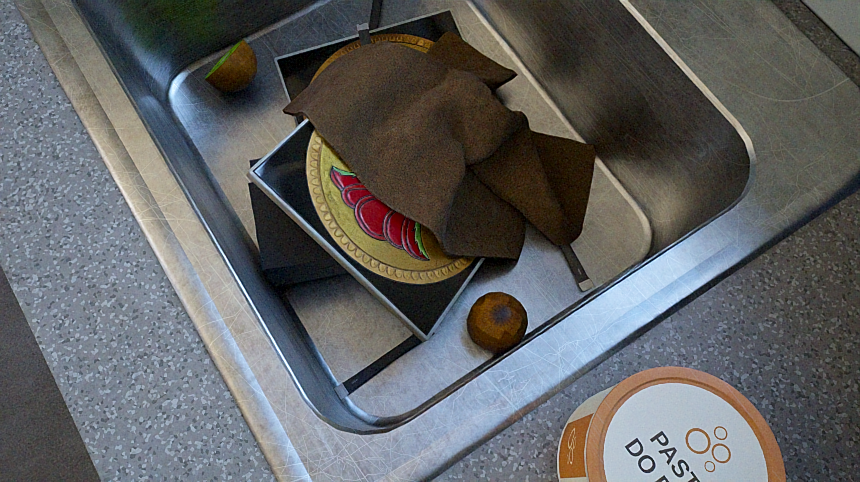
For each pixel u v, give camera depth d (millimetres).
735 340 457
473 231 611
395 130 586
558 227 633
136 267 468
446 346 623
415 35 723
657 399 364
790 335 458
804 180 496
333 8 751
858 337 459
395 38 721
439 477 424
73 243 473
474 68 695
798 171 498
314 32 740
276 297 617
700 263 472
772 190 493
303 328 626
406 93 597
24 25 534
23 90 514
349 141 572
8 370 1331
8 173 491
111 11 605
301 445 427
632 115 612
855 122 513
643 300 463
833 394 445
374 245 562
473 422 432
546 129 703
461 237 602
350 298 638
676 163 592
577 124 696
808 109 516
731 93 520
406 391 609
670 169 603
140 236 476
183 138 687
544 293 642
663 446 356
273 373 442
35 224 478
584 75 644
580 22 610
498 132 595
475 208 622
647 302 462
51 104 511
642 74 573
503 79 680
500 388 441
